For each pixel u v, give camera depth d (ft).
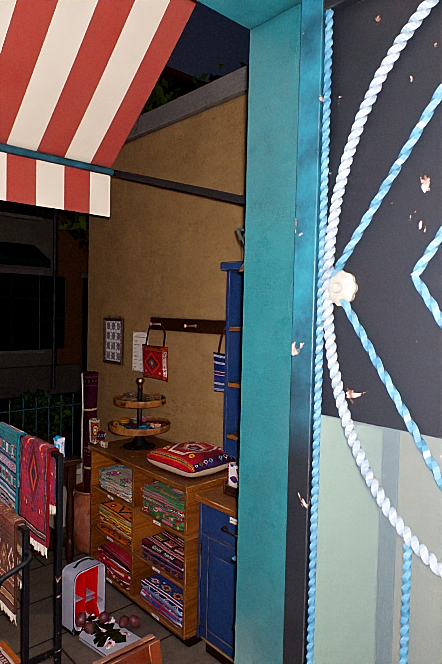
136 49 6.267
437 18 3.096
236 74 9.862
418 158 3.193
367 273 3.465
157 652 5.183
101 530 11.103
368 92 3.352
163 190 11.919
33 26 5.569
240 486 4.480
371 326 3.447
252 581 4.383
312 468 3.763
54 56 5.924
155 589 9.815
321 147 3.665
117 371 13.500
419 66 3.182
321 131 3.657
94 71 6.272
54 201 7.077
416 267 3.150
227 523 8.344
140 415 11.277
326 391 3.722
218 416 10.585
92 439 12.915
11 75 5.903
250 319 4.370
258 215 4.289
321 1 3.610
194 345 11.138
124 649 5.073
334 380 3.577
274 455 4.184
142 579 10.330
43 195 6.969
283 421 4.109
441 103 3.083
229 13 4.109
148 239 12.388
